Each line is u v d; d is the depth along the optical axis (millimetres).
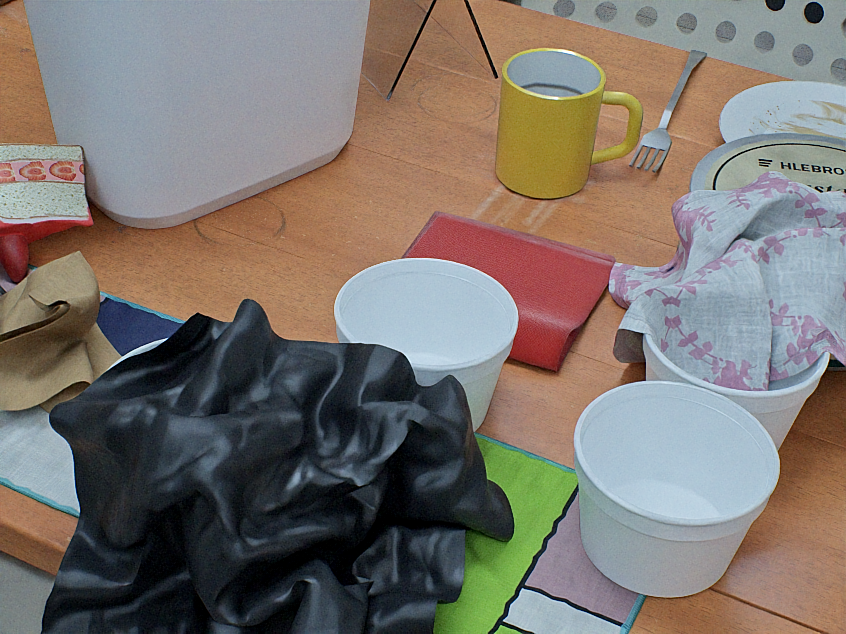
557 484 883
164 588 798
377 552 807
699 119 1248
